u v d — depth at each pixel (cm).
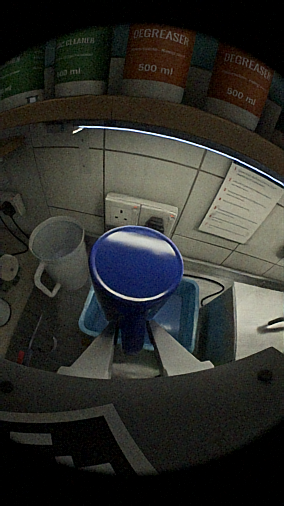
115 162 31.7
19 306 44.9
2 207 42.4
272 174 11.3
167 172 31.1
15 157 33.1
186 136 11.7
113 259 13.2
